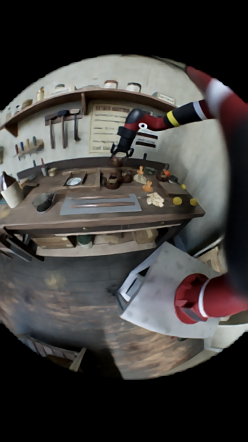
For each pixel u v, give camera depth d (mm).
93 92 201
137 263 1092
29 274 664
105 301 740
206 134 544
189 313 149
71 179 526
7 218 265
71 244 830
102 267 999
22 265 689
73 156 645
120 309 224
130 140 408
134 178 651
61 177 580
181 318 155
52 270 823
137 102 367
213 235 725
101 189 518
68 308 582
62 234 483
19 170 490
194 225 993
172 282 254
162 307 195
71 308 594
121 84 218
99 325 527
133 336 464
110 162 534
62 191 445
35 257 709
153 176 759
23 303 350
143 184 625
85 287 804
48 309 479
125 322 593
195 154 789
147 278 261
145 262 510
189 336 96
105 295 786
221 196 614
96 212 393
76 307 619
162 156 804
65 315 509
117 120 489
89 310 633
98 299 742
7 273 472
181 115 193
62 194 451
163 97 262
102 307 686
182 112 178
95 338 391
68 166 683
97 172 613
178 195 564
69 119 375
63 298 646
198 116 150
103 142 619
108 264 1036
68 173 596
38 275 712
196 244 952
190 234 1058
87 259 1029
